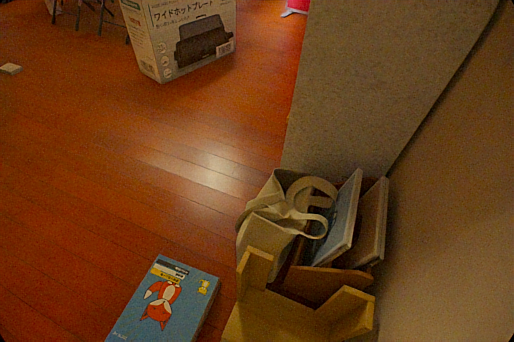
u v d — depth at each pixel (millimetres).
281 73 1500
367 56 490
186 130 1111
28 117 1114
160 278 638
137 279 687
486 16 378
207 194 891
